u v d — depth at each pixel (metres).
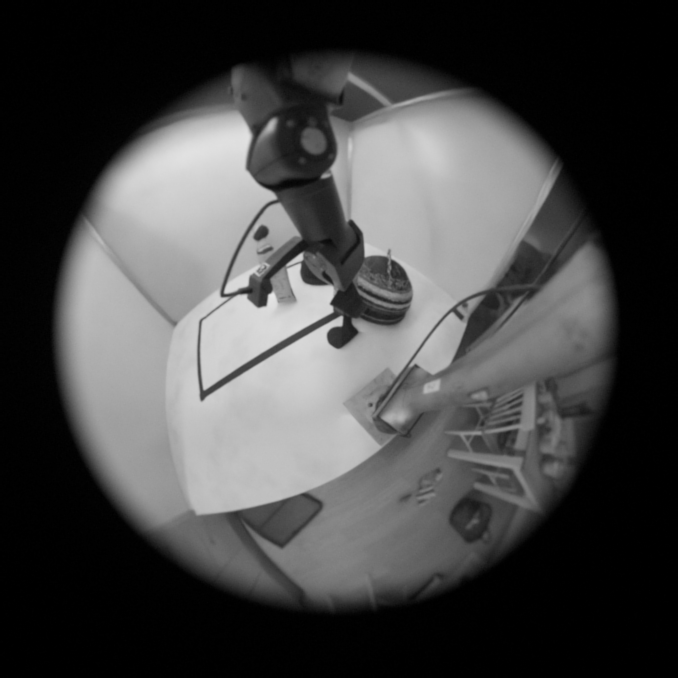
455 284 0.477
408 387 0.164
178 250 0.260
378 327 0.422
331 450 0.229
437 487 0.383
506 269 1.719
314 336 0.405
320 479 0.178
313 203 0.086
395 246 0.676
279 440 0.236
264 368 0.345
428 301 0.501
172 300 0.369
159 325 0.300
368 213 0.648
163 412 0.161
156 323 0.276
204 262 0.428
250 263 0.657
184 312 0.478
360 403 0.283
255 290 0.140
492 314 1.537
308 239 0.140
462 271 0.405
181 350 0.356
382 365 0.352
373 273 0.343
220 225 0.359
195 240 0.307
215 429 0.214
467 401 0.062
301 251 0.161
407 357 0.362
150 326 0.228
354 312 0.321
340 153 0.311
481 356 0.053
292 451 0.222
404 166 0.243
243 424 0.245
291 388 0.318
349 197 0.628
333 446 0.235
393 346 0.383
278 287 0.410
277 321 0.439
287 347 0.385
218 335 0.408
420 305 0.484
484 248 0.242
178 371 0.295
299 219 0.106
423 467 0.564
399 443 0.756
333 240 0.141
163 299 0.311
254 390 0.307
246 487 0.128
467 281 0.405
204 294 0.543
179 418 0.188
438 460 0.566
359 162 0.358
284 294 0.440
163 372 0.255
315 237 0.134
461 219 0.255
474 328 1.397
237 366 0.343
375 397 0.272
